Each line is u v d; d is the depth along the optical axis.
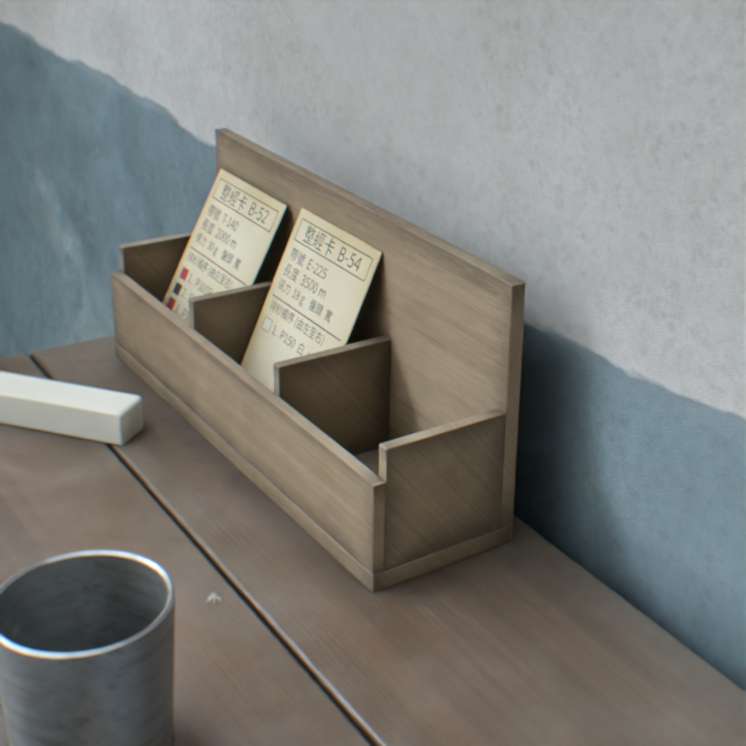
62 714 0.561
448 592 0.758
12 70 1.623
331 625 0.725
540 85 0.767
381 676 0.686
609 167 0.730
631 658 0.709
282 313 0.917
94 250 1.488
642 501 0.759
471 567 0.783
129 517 0.818
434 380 0.831
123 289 0.993
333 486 0.769
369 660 0.698
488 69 0.807
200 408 0.913
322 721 0.652
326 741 0.639
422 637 0.718
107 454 0.889
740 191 0.652
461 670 0.694
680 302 0.702
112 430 0.898
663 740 0.650
